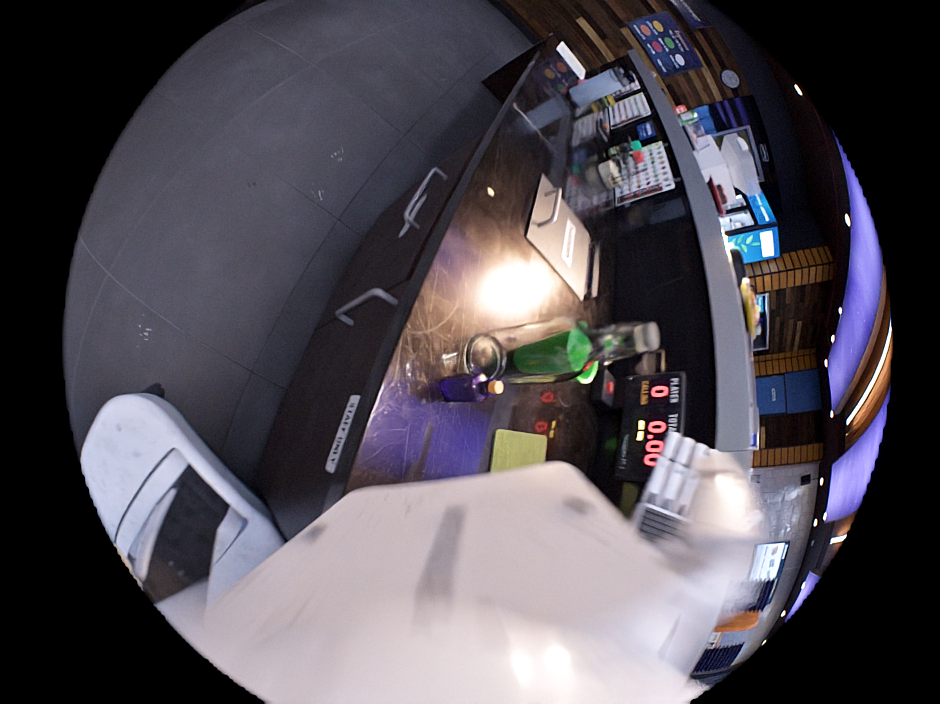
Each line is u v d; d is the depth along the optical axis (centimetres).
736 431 45.0
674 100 280.8
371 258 76.7
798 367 445.1
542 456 50.6
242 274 80.2
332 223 103.4
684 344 62.6
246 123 78.0
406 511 8.3
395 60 129.1
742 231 322.1
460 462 39.2
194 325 68.6
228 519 42.1
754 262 354.9
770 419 458.6
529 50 150.5
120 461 27.8
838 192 150.6
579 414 61.1
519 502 7.8
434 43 153.1
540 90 75.0
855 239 122.5
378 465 31.6
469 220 45.8
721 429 47.3
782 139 232.7
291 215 92.5
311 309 96.0
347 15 105.7
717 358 53.8
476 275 45.4
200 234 70.0
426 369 37.6
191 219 67.4
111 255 45.9
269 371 84.2
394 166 124.6
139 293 55.2
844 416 237.1
